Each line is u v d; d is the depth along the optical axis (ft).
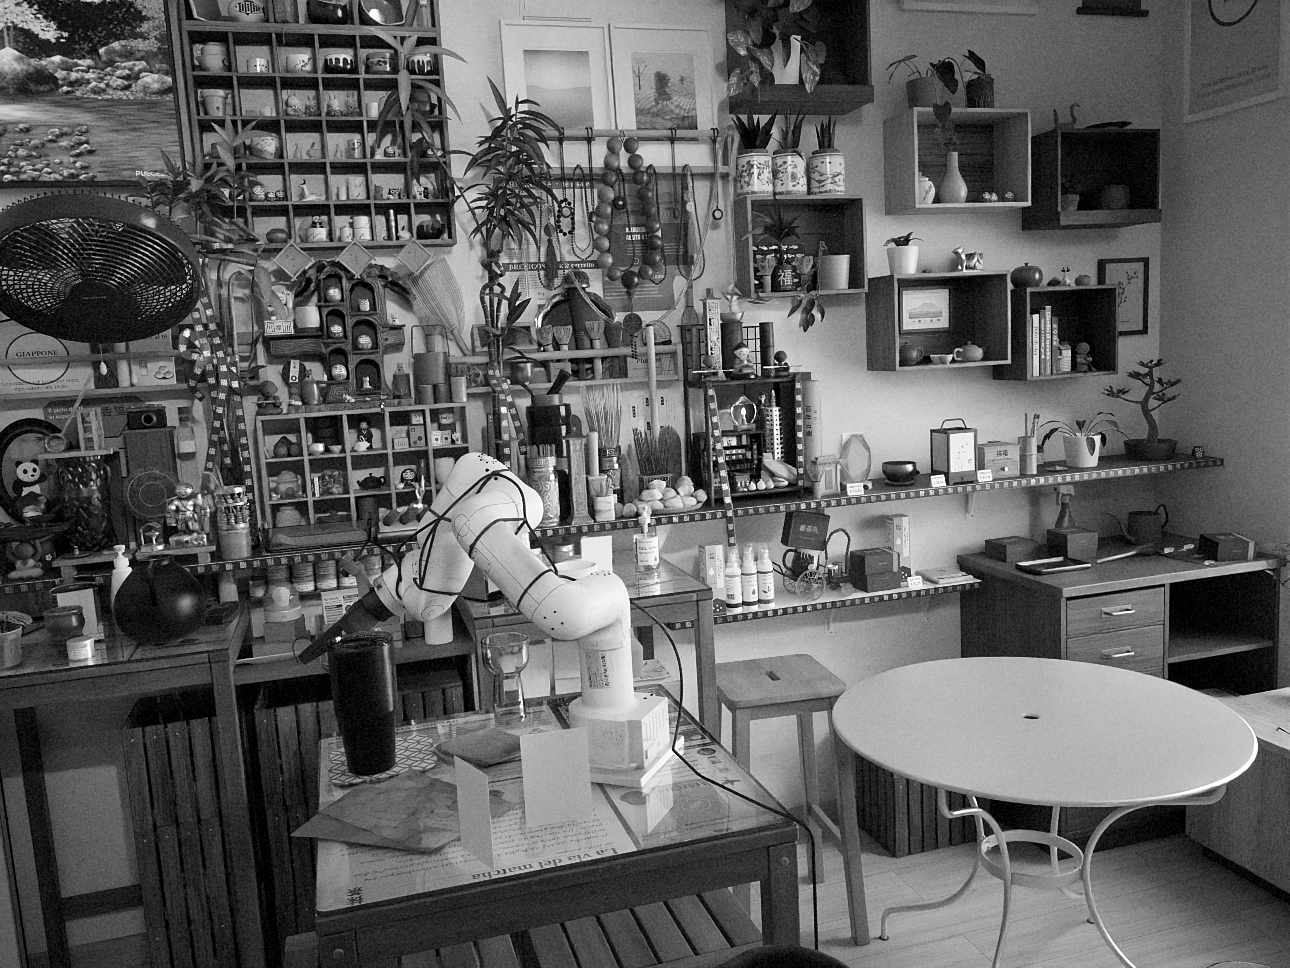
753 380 10.192
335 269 9.393
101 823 9.688
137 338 8.592
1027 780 7.227
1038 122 11.642
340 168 9.622
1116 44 11.811
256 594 9.467
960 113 10.752
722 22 10.487
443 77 9.469
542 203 9.661
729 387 10.959
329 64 9.217
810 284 10.415
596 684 5.172
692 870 4.480
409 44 9.039
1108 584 10.391
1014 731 8.101
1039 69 11.569
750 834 4.532
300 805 9.098
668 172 10.258
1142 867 10.649
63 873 9.644
